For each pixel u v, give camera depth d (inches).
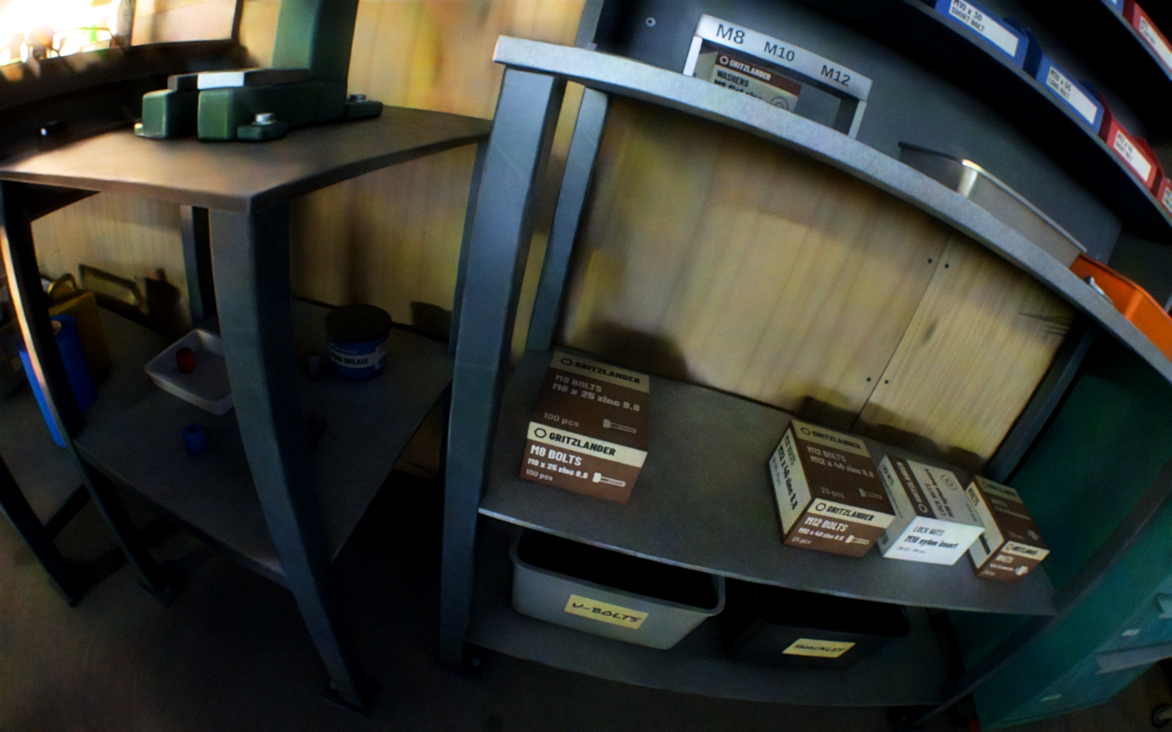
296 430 13.27
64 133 10.97
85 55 12.79
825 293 29.51
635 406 23.44
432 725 25.88
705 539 21.83
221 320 10.23
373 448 24.08
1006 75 14.78
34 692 13.27
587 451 21.16
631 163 27.39
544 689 30.22
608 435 21.15
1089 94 12.66
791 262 28.90
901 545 22.37
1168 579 13.65
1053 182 21.19
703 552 21.13
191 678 21.70
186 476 18.48
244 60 25.38
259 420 11.82
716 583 28.11
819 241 27.86
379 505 39.98
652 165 27.27
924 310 28.64
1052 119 15.67
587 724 28.56
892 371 31.39
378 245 32.34
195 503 17.57
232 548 16.87
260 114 12.48
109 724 15.65
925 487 23.50
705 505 23.75
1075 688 21.23
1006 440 31.50
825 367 32.18
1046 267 10.81
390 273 33.37
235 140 12.56
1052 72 13.02
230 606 27.42
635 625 28.10
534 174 12.92
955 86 20.32
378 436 24.88
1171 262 15.66
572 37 23.78
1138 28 9.01
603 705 30.04
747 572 20.59
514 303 15.81
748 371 33.31
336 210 31.27
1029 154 20.88
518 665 31.38
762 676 28.99
